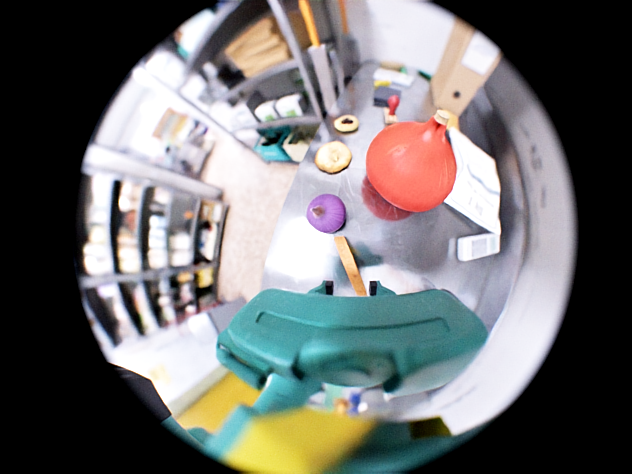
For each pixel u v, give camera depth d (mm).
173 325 598
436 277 174
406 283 191
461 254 149
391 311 69
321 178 242
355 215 222
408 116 193
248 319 64
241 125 612
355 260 218
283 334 56
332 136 241
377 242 210
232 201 1493
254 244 1324
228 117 703
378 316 67
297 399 96
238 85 239
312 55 137
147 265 509
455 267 162
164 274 606
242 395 424
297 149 876
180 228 958
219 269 1535
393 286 197
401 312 65
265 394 91
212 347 643
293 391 111
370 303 83
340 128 226
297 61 157
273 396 89
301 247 245
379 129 214
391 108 170
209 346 628
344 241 208
